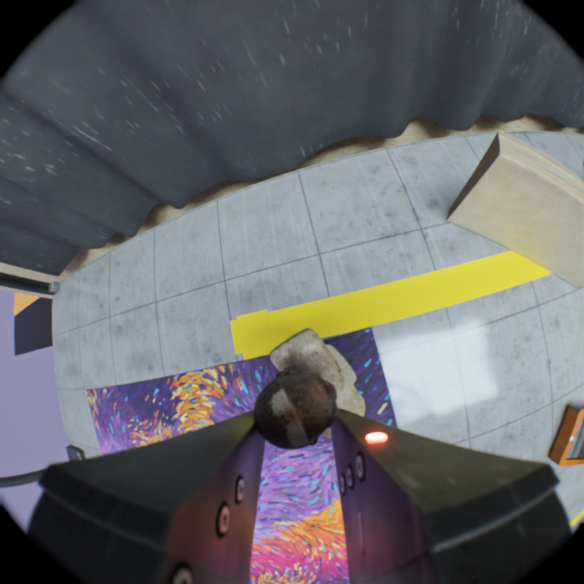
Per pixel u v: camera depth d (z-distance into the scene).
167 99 0.141
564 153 0.171
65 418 0.287
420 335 0.193
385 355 0.197
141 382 0.249
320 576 0.161
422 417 0.180
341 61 0.145
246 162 0.227
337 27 0.114
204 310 0.245
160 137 0.178
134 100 0.133
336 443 0.086
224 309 0.239
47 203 0.192
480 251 0.190
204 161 0.229
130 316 0.271
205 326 0.241
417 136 0.274
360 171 0.230
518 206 0.127
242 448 0.056
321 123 0.209
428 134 0.270
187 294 0.253
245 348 0.227
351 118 0.211
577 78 0.082
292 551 0.175
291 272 0.229
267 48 0.117
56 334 0.319
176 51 0.100
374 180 0.225
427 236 0.204
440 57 0.141
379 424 0.069
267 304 0.229
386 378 0.194
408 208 0.213
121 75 0.108
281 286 0.229
